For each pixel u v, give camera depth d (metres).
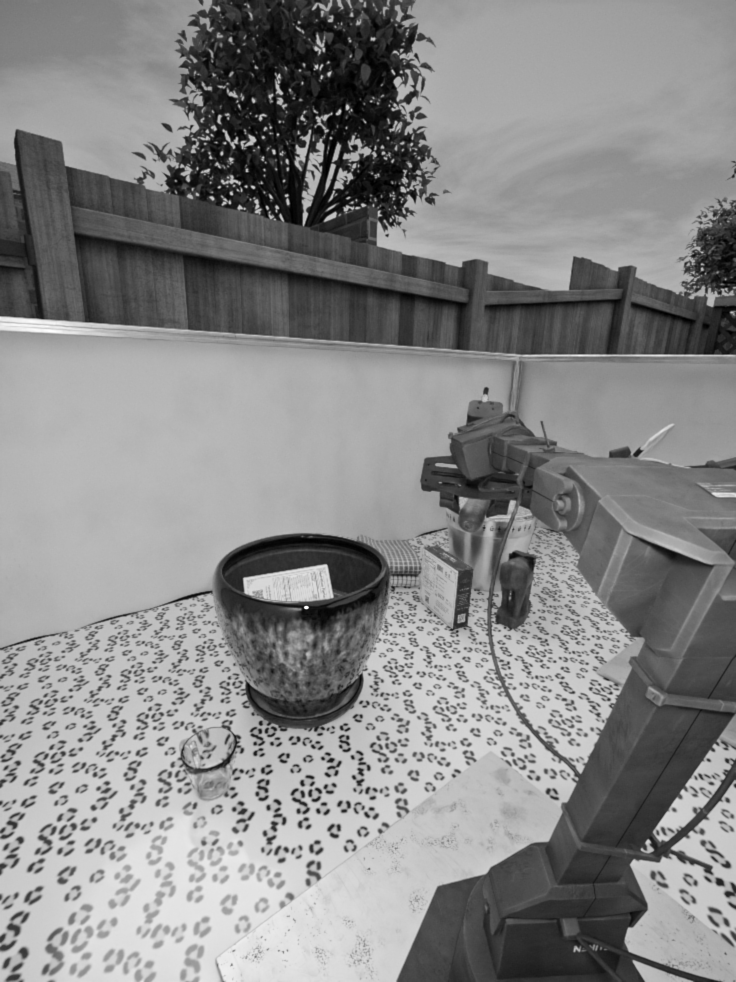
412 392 1.264
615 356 1.249
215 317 1.620
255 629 0.559
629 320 3.710
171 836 0.496
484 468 0.428
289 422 1.061
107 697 0.697
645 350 4.055
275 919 0.417
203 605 0.971
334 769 0.586
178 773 0.572
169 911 0.428
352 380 1.141
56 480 0.796
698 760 0.220
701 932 0.418
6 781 0.553
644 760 0.218
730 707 0.189
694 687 0.192
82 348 0.779
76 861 0.467
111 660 0.783
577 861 0.268
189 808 0.528
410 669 0.787
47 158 1.182
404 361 1.226
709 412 1.123
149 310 1.483
